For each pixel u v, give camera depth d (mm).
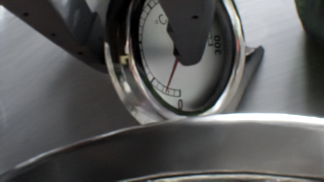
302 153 50
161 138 58
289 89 137
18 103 172
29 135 158
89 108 158
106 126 150
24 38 202
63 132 154
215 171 53
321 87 133
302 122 53
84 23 111
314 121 53
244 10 169
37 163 62
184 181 54
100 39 115
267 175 50
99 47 113
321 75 136
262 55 150
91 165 59
